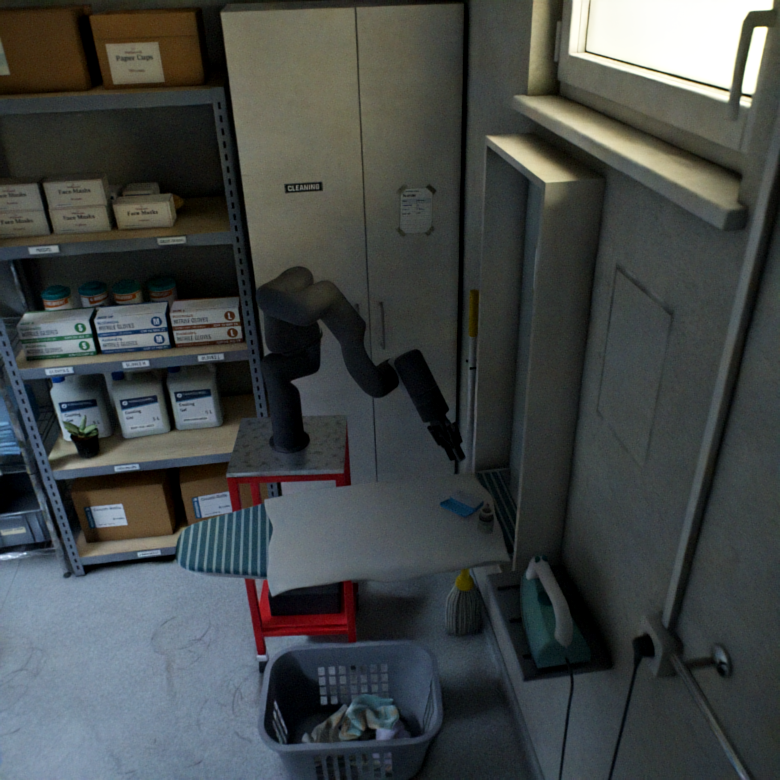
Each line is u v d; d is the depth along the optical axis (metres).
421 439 2.893
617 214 1.315
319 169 2.314
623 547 1.433
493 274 1.859
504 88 1.897
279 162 2.285
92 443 2.819
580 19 1.567
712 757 1.168
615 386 1.396
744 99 1.048
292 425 2.212
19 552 2.948
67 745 2.385
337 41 2.139
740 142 1.030
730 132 1.049
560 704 1.938
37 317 2.599
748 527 1.008
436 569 1.820
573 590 1.727
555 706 1.985
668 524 1.238
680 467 1.179
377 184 2.365
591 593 1.631
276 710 2.285
